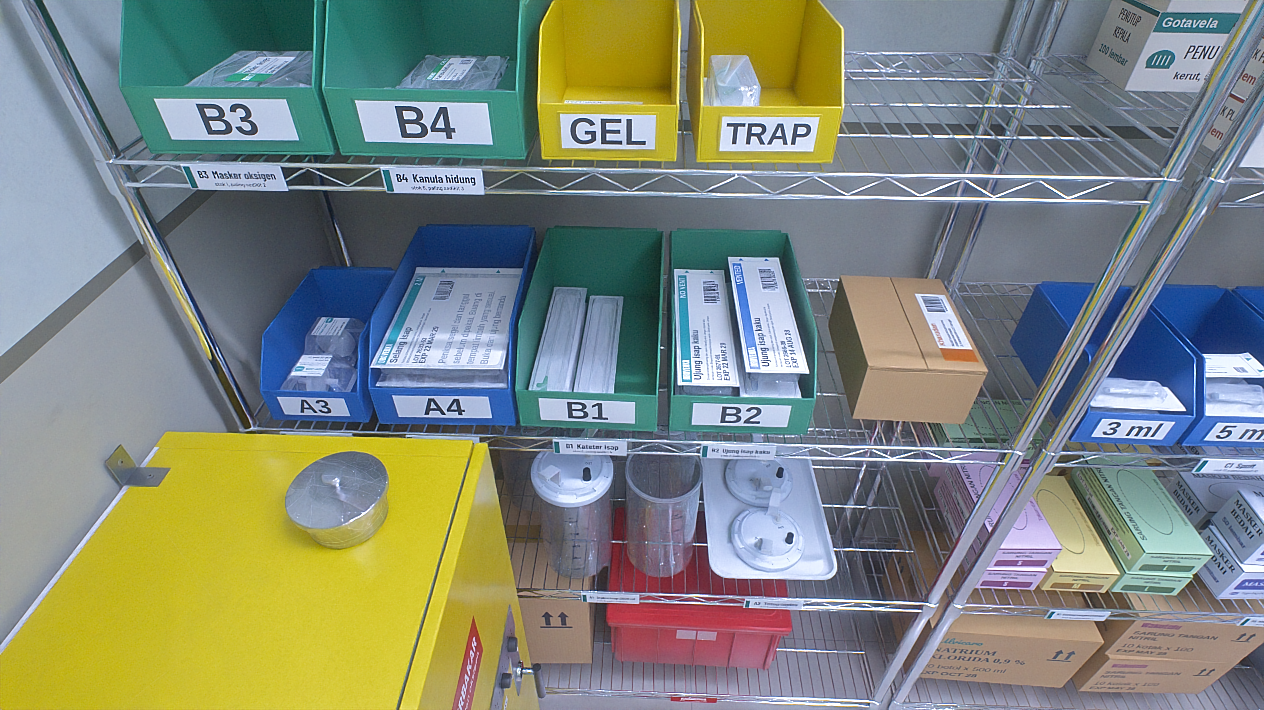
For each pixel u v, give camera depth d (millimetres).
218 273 1017
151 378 884
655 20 864
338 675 650
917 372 969
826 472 1763
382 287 1155
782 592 1510
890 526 1901
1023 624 1455
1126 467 999
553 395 979
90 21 775
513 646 1034
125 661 660
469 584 810
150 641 676
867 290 1114
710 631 1471
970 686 1715
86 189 775
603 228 1193
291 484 759
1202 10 848
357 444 882
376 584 725
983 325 1435
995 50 1082
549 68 763
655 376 1107
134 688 640
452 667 745
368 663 659
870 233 1304
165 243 825
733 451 1005
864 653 1632
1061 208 1254
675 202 1277
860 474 1687
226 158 1029
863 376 988
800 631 1828
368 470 771
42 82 716
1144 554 1206
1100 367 878
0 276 675
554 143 731
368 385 980
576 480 1157
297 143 744
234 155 1049
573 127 717
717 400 971
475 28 982
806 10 844
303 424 1282
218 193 1012
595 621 1693
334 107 716
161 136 741
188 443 883
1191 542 1217
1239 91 730
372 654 666
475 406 998
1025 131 1164
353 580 729
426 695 655
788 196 738
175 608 703
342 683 644
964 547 1141
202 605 706
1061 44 1072
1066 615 1264
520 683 1164
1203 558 1207
